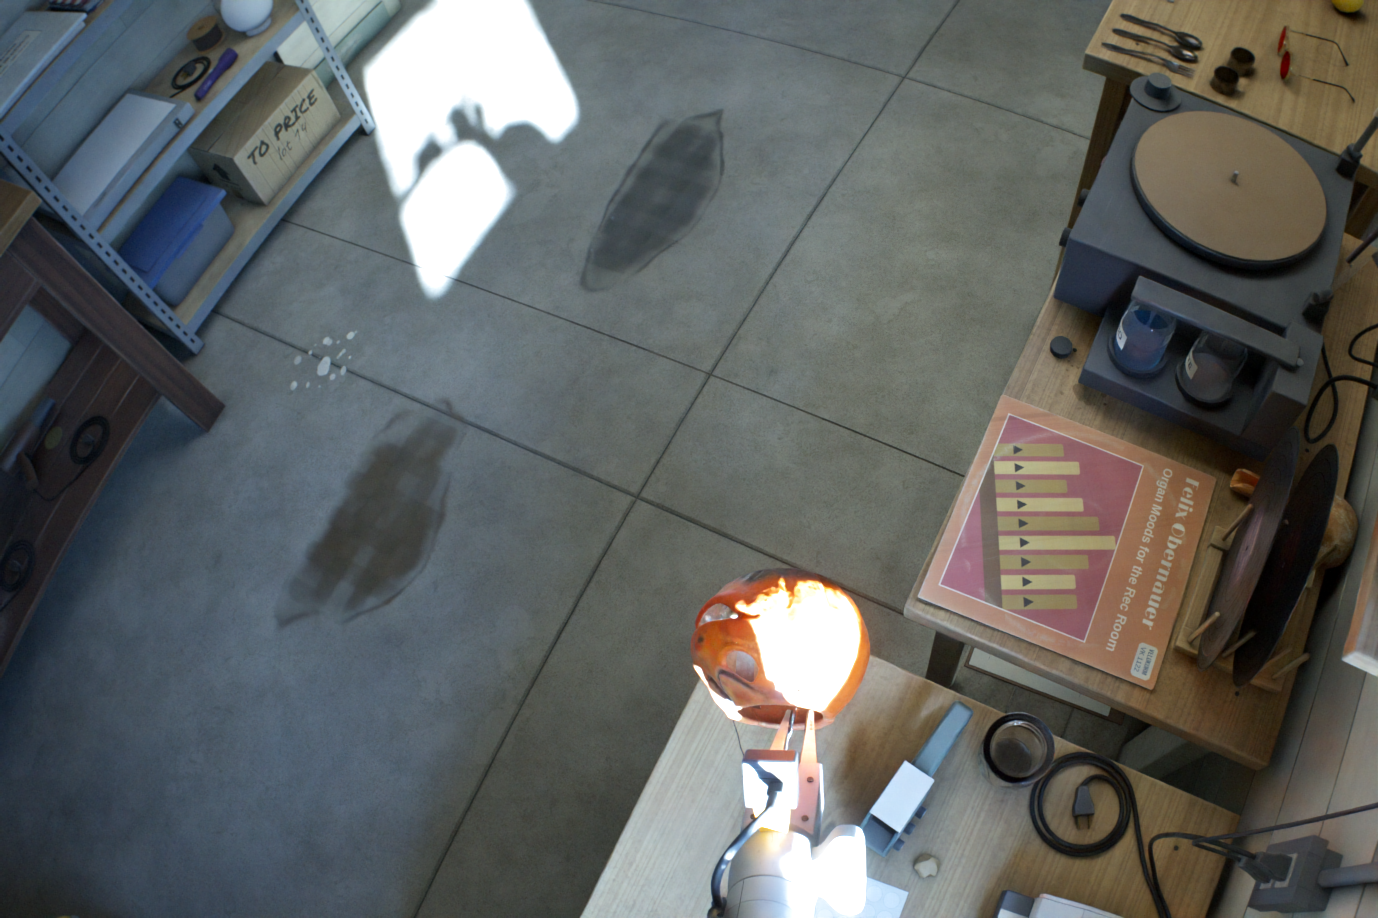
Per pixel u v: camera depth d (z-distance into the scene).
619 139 2.480
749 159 2.446
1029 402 1.282
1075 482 1.237
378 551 2.067
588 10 2.691
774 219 2.373
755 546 2.074
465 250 2.355
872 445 2.154
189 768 1.890
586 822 1.875
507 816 1.876
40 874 1.786
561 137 2.489
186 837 1.837
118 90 1.899
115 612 2.015
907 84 2.549
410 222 2.396
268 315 2.303
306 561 2.060
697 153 2.454
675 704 1.957
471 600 2.030
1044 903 1.013
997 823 1.138
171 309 2.205
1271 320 1.158
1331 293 1.119
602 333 2.257
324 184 2.462
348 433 2.173
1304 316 1.161
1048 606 1.181
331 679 1.967
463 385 2.213
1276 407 1.123
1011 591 1.188
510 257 2.343
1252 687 1.152
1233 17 1.441
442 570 2.053
